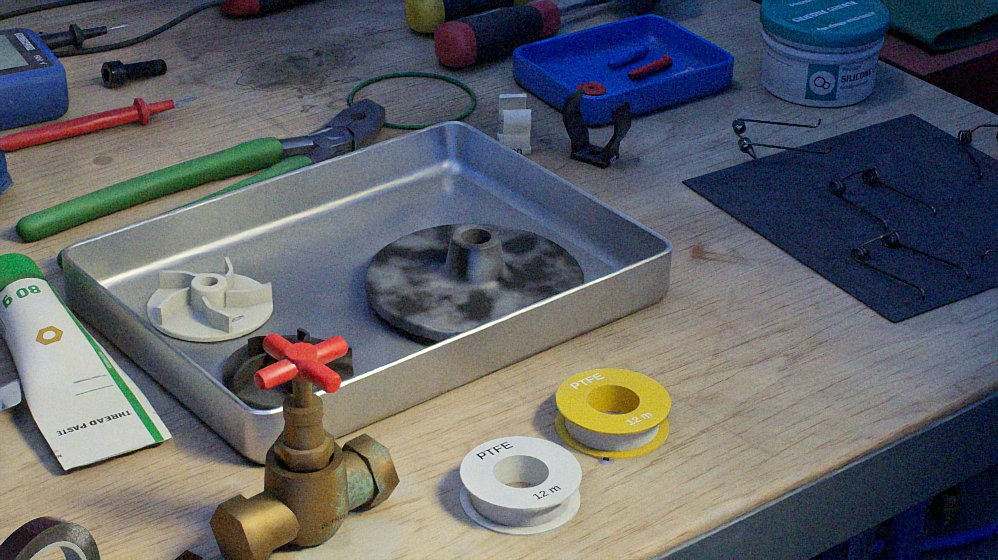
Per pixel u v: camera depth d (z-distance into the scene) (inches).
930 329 39.65
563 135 46.88
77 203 42.33
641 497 34.59
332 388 31.26
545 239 41.28
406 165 44.25
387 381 35.93
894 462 36.80
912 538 48.91
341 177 43.15
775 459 35.66
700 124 47.56
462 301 38.96
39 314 37.17
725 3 54.16
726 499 34.59
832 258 41.94
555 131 47.06
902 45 55.61
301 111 47.70
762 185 44.76
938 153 46.36
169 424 36.20
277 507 32.40
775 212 43.66
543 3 51.43
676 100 48.22
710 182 44.84
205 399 35.65
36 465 35.02
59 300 37.81
